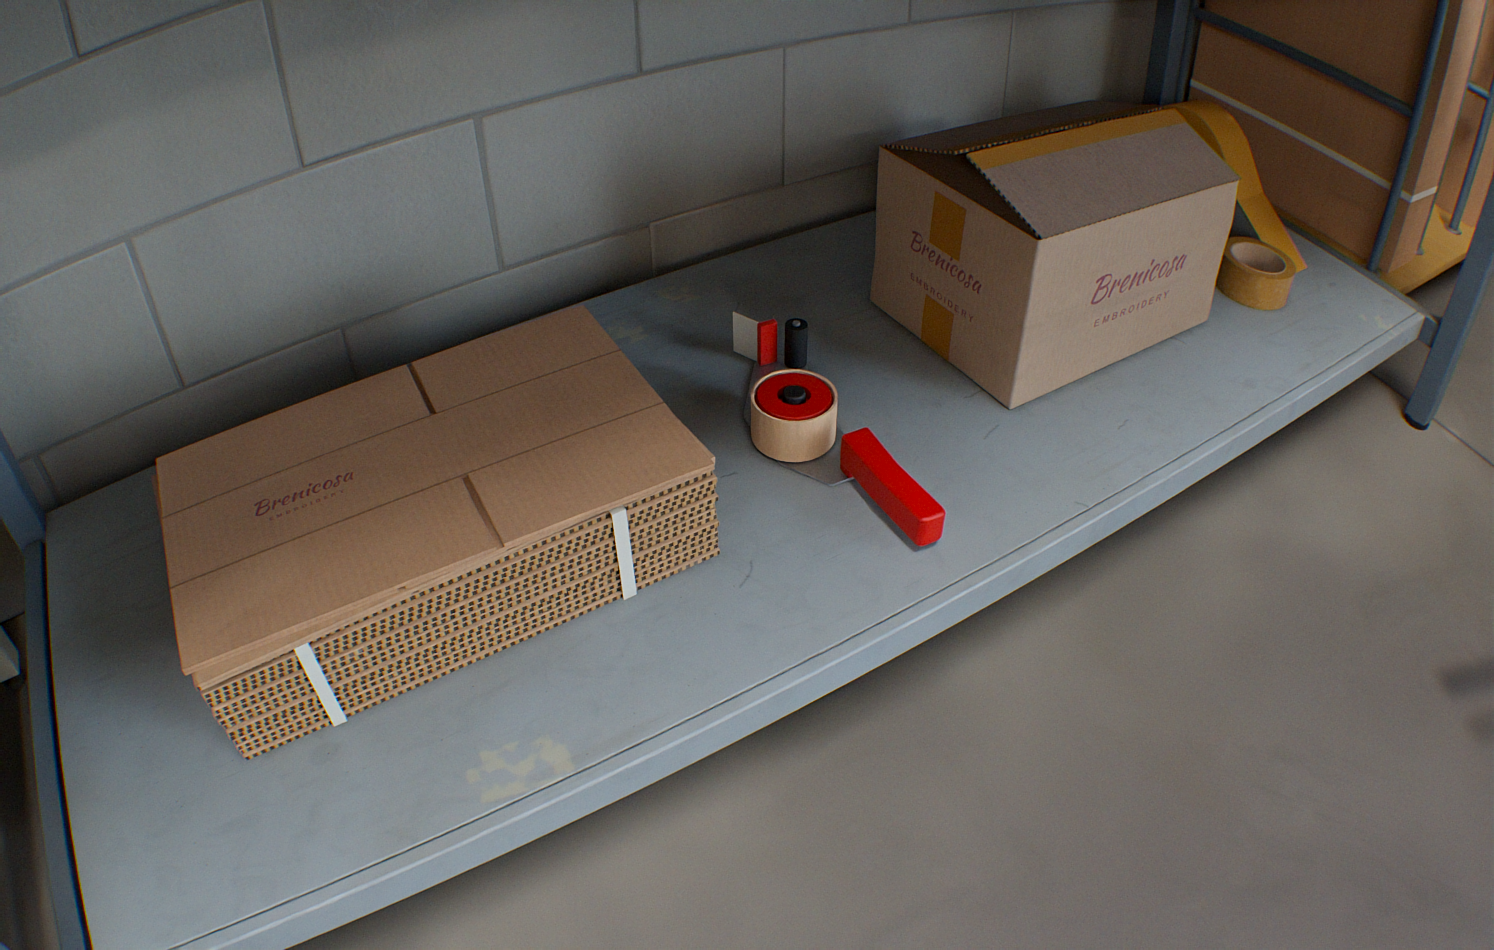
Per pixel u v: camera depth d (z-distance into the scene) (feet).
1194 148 3.379
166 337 3.237
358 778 2.355
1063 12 4.593
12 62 2.353
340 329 3.648
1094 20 4.734
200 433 3.533
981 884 2.708
